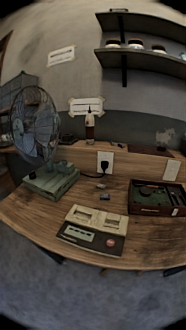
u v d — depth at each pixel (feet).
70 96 1.854
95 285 1.640
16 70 1.650
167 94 1.401
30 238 0.763
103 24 0.713
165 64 0.868
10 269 1.498
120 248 0.668
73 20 0.765
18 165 3.169
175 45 0.729
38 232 0.841
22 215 0.989
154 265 0.544
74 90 1.780
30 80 1.557
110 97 1.716
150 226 0.916
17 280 1.258
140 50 0.746
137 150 1.619
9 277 1.220
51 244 0.751
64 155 1.874
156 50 0.795
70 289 1.471
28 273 1.627
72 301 1.118
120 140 2.044
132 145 1.849
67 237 0.752
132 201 1.117
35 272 1.734
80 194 1.385
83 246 0.691
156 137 1.829
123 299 1.164
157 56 0.735
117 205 1.214
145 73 1.329
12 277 1.273
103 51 0.866
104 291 1.460
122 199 1.301
